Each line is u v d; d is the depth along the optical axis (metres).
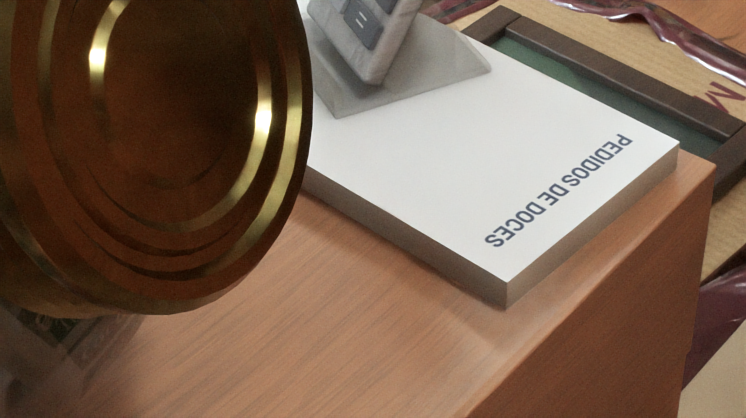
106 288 0.365
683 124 1.168
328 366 0.593
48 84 0.353
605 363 0.660
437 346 0.599
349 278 0.627
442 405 0.578
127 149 0.371
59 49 0.355
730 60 1.237
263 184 0.406
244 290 0.624
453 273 0.623
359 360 0.595
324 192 0.657
